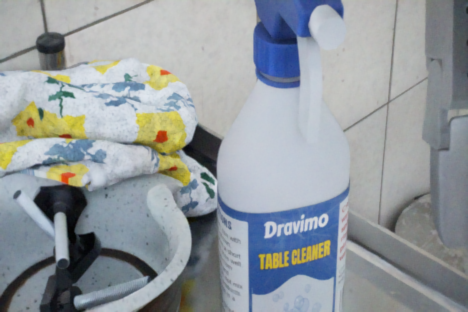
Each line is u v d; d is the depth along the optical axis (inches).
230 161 17.57
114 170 21.65
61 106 22.58
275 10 15.91
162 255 23.09
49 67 31.04
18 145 22.21
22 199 21.25
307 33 14.77
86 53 35.43
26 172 22.40
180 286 21.64
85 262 22.36
